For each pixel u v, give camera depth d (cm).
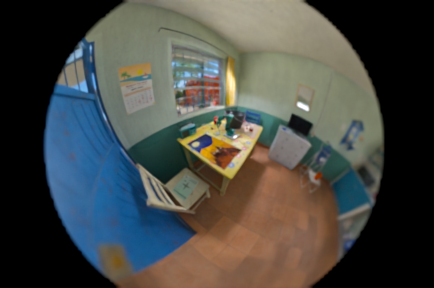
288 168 125.7
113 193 11.6
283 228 39.7
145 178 36.5
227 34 35.8
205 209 85.3
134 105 38.0
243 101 169.6
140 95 38.3
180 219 61.8
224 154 69.5
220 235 54.0
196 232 54.9
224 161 63.0
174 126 84.5
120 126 33.5
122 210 10.6
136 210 19.7
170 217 49.9
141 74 27.8
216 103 700.3
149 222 21.1
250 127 113.3
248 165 147.4
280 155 130.2
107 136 21.5
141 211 23.0
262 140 187.6
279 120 130.5
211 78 520.0
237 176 129.3
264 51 57.3
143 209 26.3
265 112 146.5
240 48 70.2
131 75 21.4
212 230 60.1
